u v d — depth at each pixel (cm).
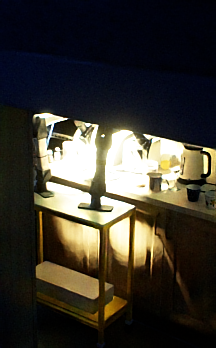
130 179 367.3
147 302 365.5
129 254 354.5
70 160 383.7
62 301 363.6
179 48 52.5
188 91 51.3
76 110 59.7
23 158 166.4
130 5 54.5
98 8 56.7
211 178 371.2
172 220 338.2
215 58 50.7
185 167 358.3
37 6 61.3
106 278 381.9
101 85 56.9
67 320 384.7
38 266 384.8
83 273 394.6
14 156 163.4
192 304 344.8
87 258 388.7
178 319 353.9
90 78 57.5
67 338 366.4
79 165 379.8
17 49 64.6
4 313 174.1
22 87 63.5
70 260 398.1
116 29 56.1
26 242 175.1
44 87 61.5
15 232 170.4
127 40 55.6
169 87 52.4
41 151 352.8
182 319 352.1
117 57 56.8
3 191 163.0
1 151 159.1
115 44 56.6
